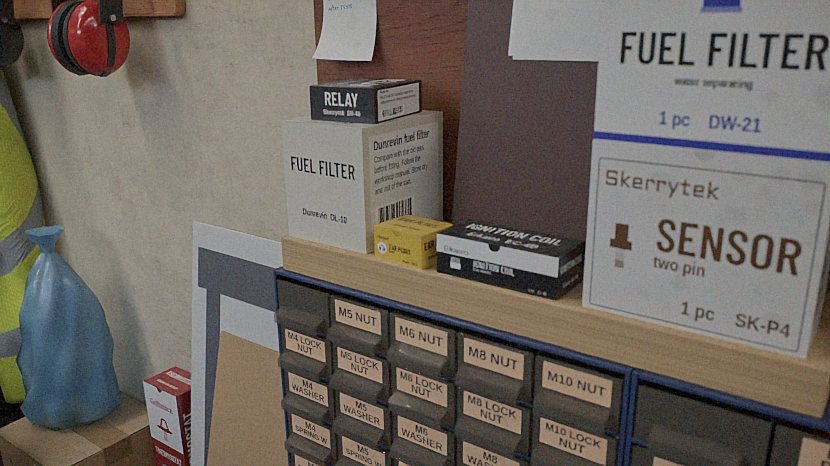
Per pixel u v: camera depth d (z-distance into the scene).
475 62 0.640
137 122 1.065
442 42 0.700
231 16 0.884
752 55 0.416
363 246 0.643
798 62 0.403
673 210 0.466
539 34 0.599
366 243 0.642
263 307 0.949
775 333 0.447
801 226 0.422
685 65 0.440
